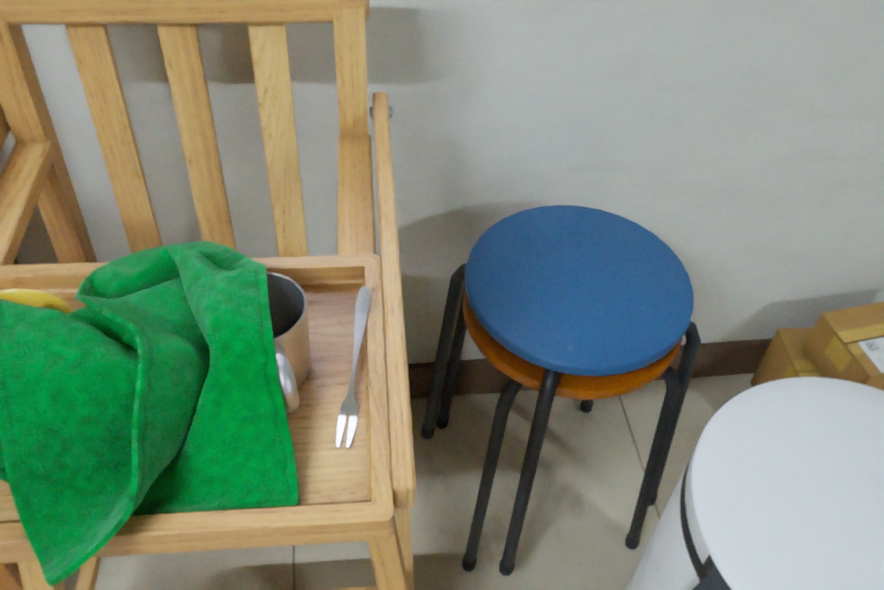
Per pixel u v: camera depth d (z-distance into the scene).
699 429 1.481
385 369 0.614
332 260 0.691
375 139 0.807
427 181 1.146
